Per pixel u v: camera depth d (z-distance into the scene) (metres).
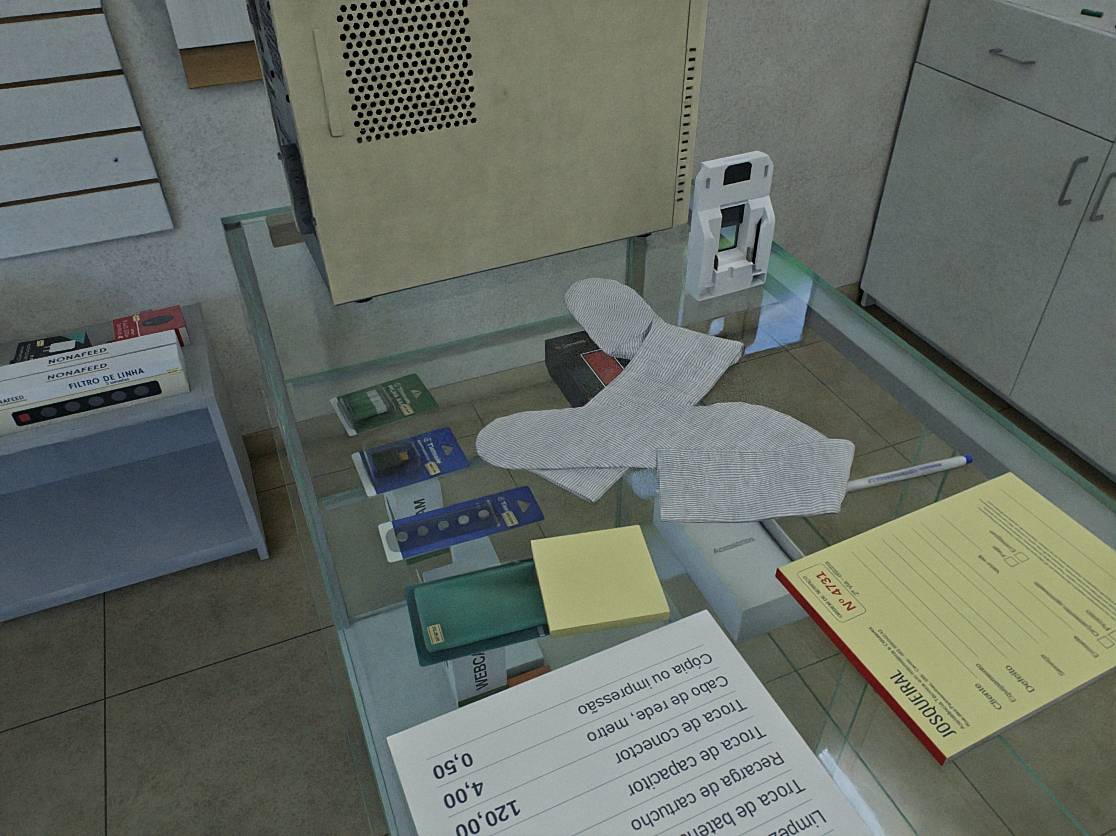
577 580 0.554
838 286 2.560
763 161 0.785
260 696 1.580
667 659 0.516
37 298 1.685
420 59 0.715
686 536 0.845
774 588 0.809
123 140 1.563
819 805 0.446
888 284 2.449
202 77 1.544
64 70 1.465
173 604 1.747
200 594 1.767
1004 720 0.474
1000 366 2.147
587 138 0.824
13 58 1.427
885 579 0.553
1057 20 1.776
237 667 1.629
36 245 1.611
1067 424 2.006
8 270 1.634
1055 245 1.915
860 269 2.554
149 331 1.653
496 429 0.680
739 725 0.481
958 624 0.525
